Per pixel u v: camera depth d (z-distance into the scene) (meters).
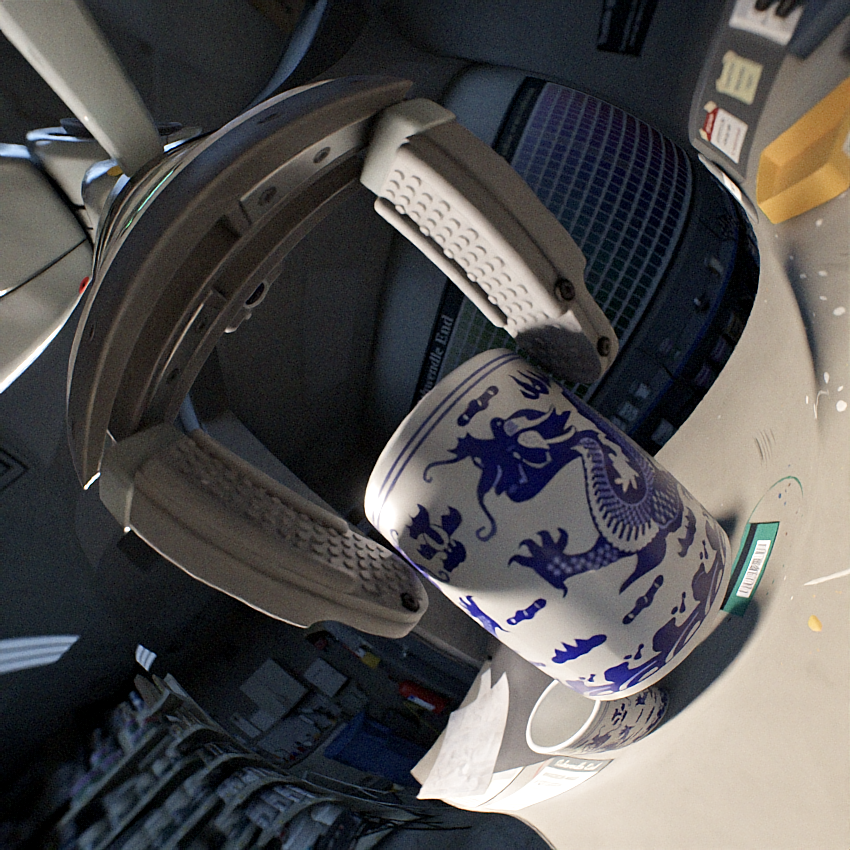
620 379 1.713
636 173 0.923
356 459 3.756
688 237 1.009
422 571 0.078
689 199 0.784
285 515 0.057
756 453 0.167
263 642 2.591
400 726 2.113
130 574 0.985
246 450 0.772
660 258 1.208
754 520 0.136
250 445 0.790
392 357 2.768
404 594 0.061
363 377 3.030
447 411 0.066
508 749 0.203
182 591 1.688
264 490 0.058
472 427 0.064
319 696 2.319
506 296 0.063
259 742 1.220
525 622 0.057
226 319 0.054
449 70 0.578
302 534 0.055
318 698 2.292
